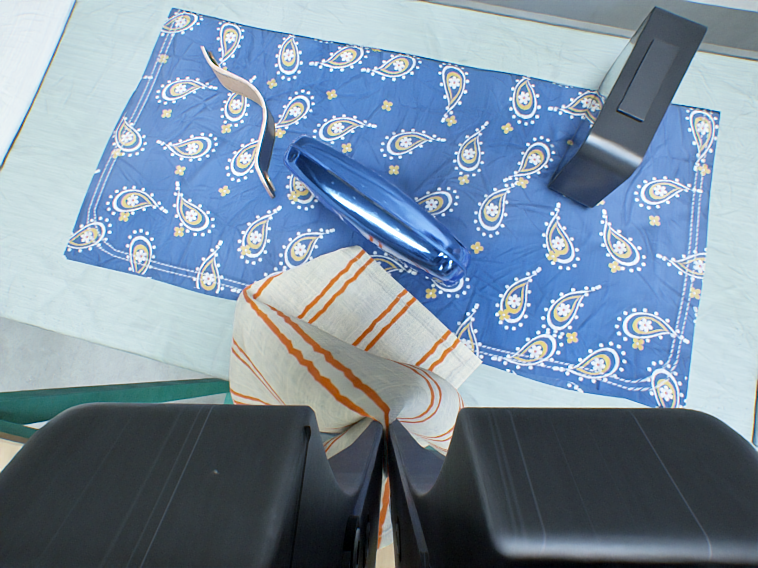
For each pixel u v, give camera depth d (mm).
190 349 324
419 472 77
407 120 353
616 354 309
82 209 349
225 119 361
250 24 381
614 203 332
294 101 361
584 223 330
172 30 381
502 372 312
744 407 300
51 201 354
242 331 260
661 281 318
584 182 297
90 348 1202
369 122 354
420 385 160
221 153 354
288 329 215
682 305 314
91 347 1202
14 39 378
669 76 273
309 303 322
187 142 358
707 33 411
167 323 329
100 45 383
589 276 321
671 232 326
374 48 370
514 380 310
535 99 353
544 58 362
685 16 400
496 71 360
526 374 310
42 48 378
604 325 314
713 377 305
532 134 346
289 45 373
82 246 343
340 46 371
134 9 389
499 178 340
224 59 373
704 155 337
